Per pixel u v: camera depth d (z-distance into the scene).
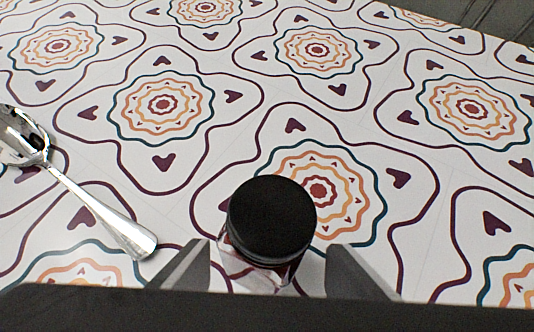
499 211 0.248
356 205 0.250
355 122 0.307
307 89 0.337
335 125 0.304
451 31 0.412
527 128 0.304
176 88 0.335
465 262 0.222
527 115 0.316
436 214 0.246
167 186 0.259
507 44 0.395
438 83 0.345
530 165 0.277
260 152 0.282
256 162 0.275
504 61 0.372
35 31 0.400
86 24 0.412
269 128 0.300
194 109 0.315
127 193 0.254
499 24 0.557
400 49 0.385
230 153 0.281
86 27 0.408
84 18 0.422
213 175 0.266
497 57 0.377
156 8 0.441
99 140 0.289
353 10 0.444
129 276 0.214
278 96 0.329
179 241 0.229
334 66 0.362
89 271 0.215
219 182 0.262
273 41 0.393
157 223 0.238
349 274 0.077
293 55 0.375
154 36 0.397
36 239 0.229
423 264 0.221
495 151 0.286
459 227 0.239
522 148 0.289
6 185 0.257
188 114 0.311
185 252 0.091
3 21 0.414
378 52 0.381
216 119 0.307
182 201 0.250
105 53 0.373
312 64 0.364
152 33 0.401
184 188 0.258
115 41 0.389
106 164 0.272
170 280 0.069
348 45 0.389
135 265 0.218
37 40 0.388
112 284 0.210
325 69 0.359
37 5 0.442
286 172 0.269
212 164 0.273
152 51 0.376
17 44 0.382
